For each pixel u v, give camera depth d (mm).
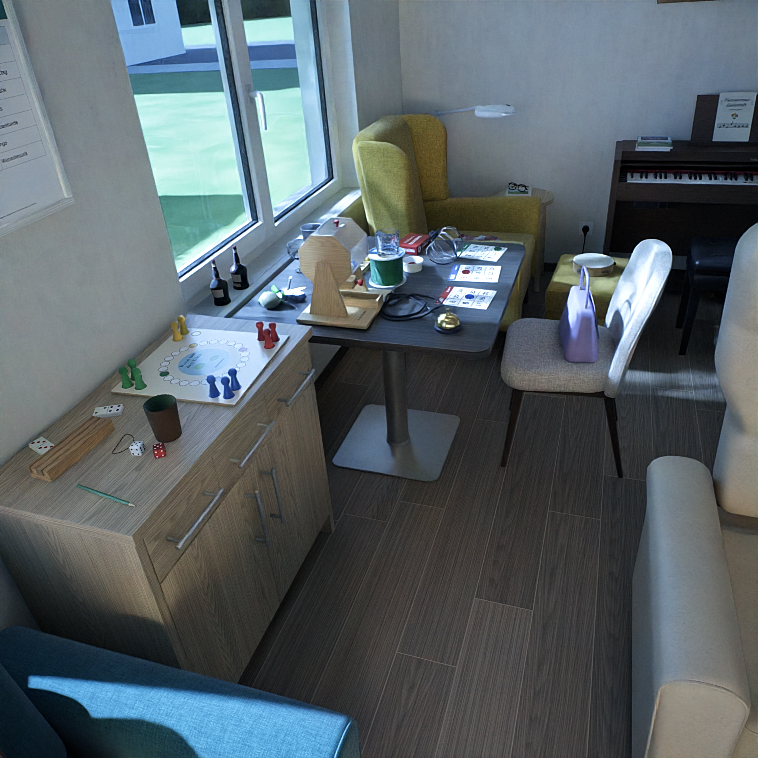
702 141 3374
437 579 2144
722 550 1421
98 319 1707
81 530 1282
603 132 3675
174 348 1852
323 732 1108
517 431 2792
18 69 1377
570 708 1742
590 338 2290
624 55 3445
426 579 2148
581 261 3232
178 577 1428
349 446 2766
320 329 2102
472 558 2210
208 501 1512
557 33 3491
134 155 1765
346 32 3078
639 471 2522
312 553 2280
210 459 1499
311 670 1893
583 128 3697
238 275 2378
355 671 1881
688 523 1462
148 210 1846
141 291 1858
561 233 4054
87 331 1674
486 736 1695
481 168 4001
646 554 1682
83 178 1601
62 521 1288
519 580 2117
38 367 1536
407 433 2744
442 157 3525
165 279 1956
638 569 1813
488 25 3576
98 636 1531
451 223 3662
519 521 2341
